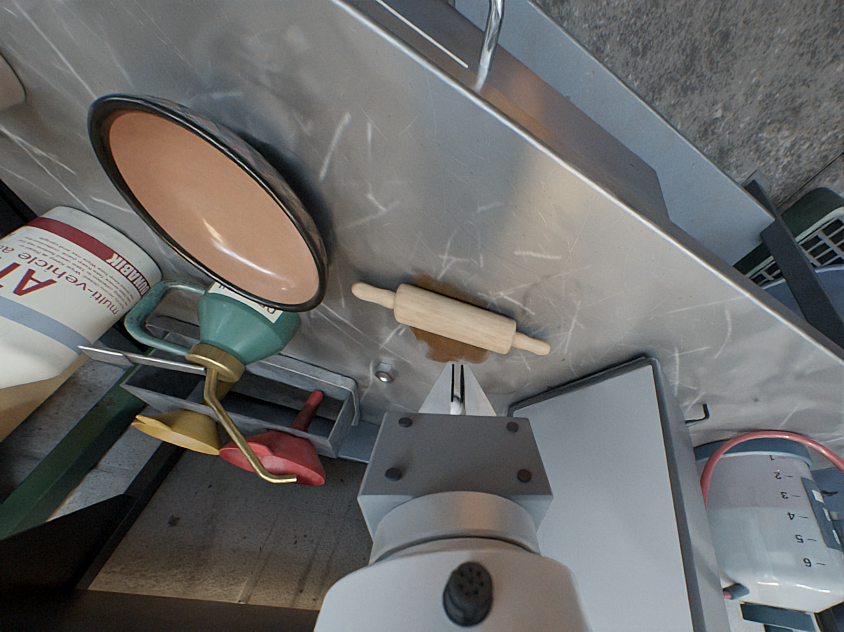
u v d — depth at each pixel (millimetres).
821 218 746
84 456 449
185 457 526
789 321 279
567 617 66
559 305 299
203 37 168
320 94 183
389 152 204
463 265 274
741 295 261
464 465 108
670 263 245
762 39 604
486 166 203
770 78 646
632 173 280
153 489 479
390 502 94
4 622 264
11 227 545
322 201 241
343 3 151
